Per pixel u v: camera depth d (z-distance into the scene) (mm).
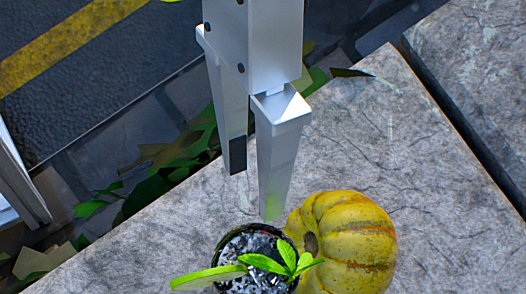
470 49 957
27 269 978
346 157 942
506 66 954
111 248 934
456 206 937
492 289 926
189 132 1014
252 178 942
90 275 930
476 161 948
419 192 939
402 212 936
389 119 948
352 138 945
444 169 942
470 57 956
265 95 654
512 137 944
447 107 978
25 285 999
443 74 958
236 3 612
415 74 998
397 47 999
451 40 958
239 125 737
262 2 600
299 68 647
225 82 704
